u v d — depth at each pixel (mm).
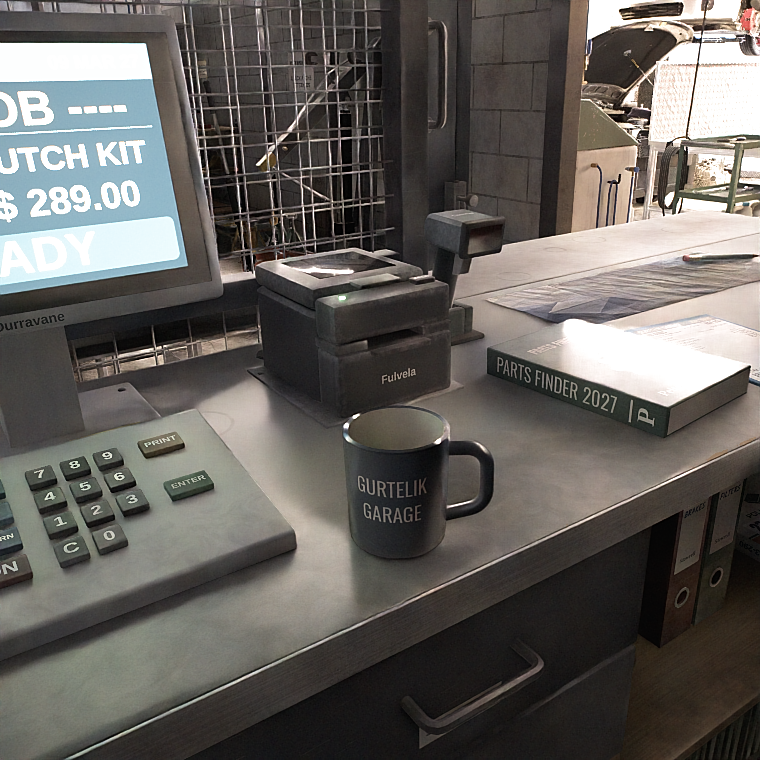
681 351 863
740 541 1298
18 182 638
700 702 995
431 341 815
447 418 790
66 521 556
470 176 4195
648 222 1799
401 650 525
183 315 973
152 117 692
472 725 614
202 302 982
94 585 510
